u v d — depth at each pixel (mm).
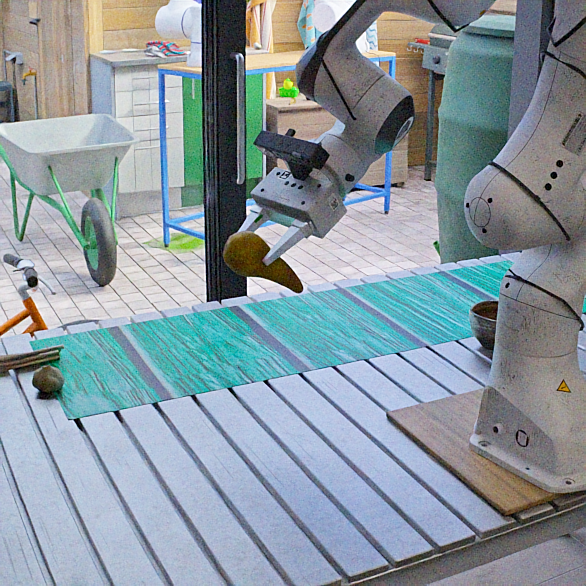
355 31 1217
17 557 987
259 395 1374
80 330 1582
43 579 955
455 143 2971
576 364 1191
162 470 1172
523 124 1068
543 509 1107
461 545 1054
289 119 5221
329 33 1235
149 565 989
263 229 4862
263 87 5099
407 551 1027
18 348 1505
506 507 1095
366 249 4587
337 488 1146
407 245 4668
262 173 5298
